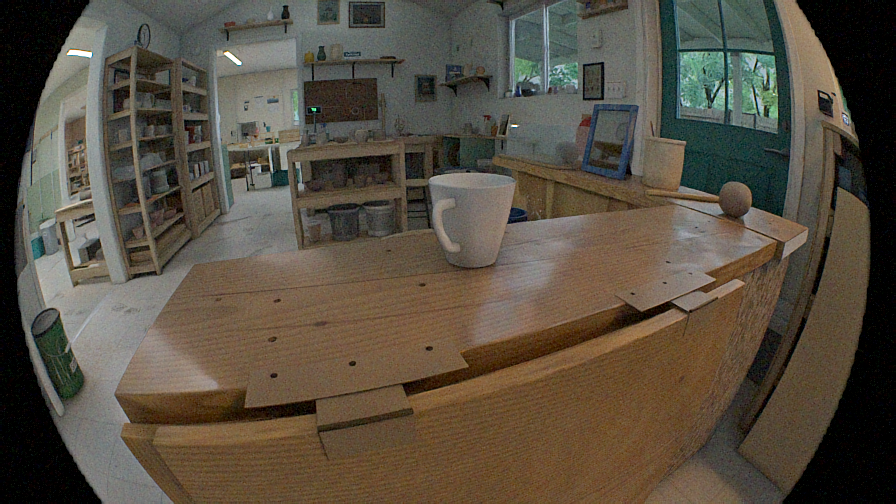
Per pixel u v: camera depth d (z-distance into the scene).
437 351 0.261
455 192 0.365
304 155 2.245
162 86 2.299
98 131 1.608
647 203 0.829
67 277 1.996
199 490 0.168
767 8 0.838
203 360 0.235
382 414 0.197
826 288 0.544
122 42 1.685
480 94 3.685
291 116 7.645
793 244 0.504
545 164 1.270
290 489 0.193
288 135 5.423
